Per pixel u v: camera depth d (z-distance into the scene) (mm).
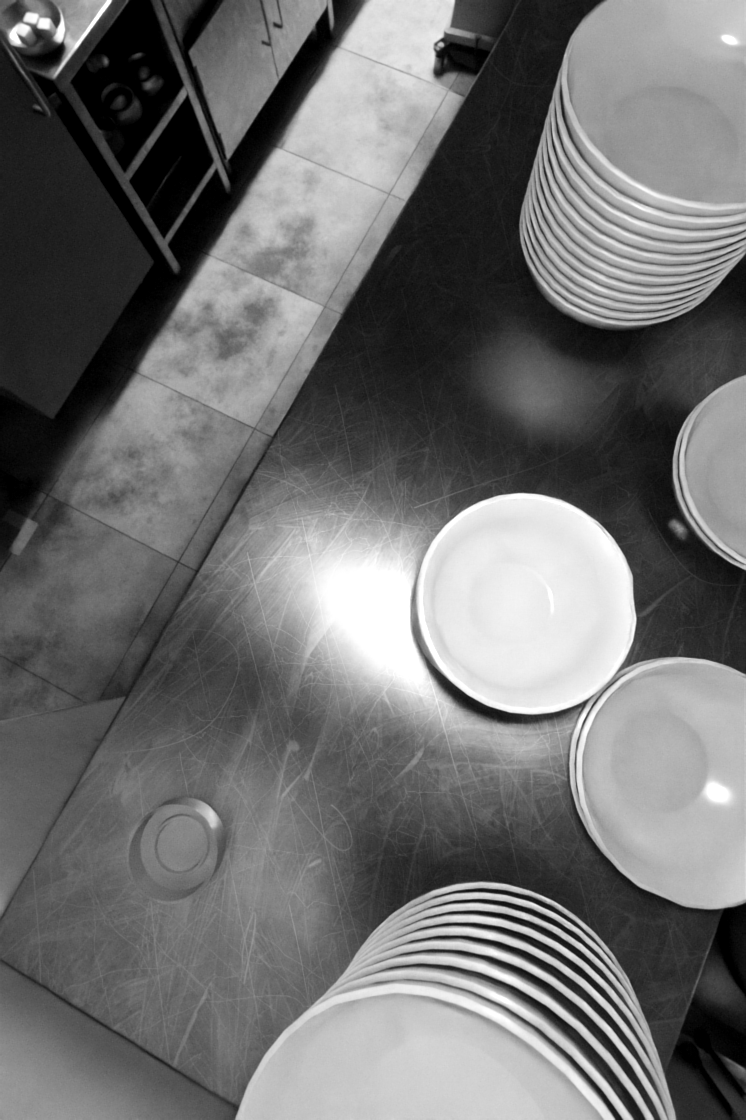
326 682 449
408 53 2465
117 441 2147
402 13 2507
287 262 2280
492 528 306
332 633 457
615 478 476
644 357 497
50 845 430
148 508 2094
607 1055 250
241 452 2131
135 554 2062
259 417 2154
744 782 390
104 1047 414
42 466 2134
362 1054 295
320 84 2443
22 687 1979
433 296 512
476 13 2225
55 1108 359
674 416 486
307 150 2380
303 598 462
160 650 456
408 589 462
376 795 432
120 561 2058
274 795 434
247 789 435
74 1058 395
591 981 317
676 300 427
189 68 1848
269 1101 279
